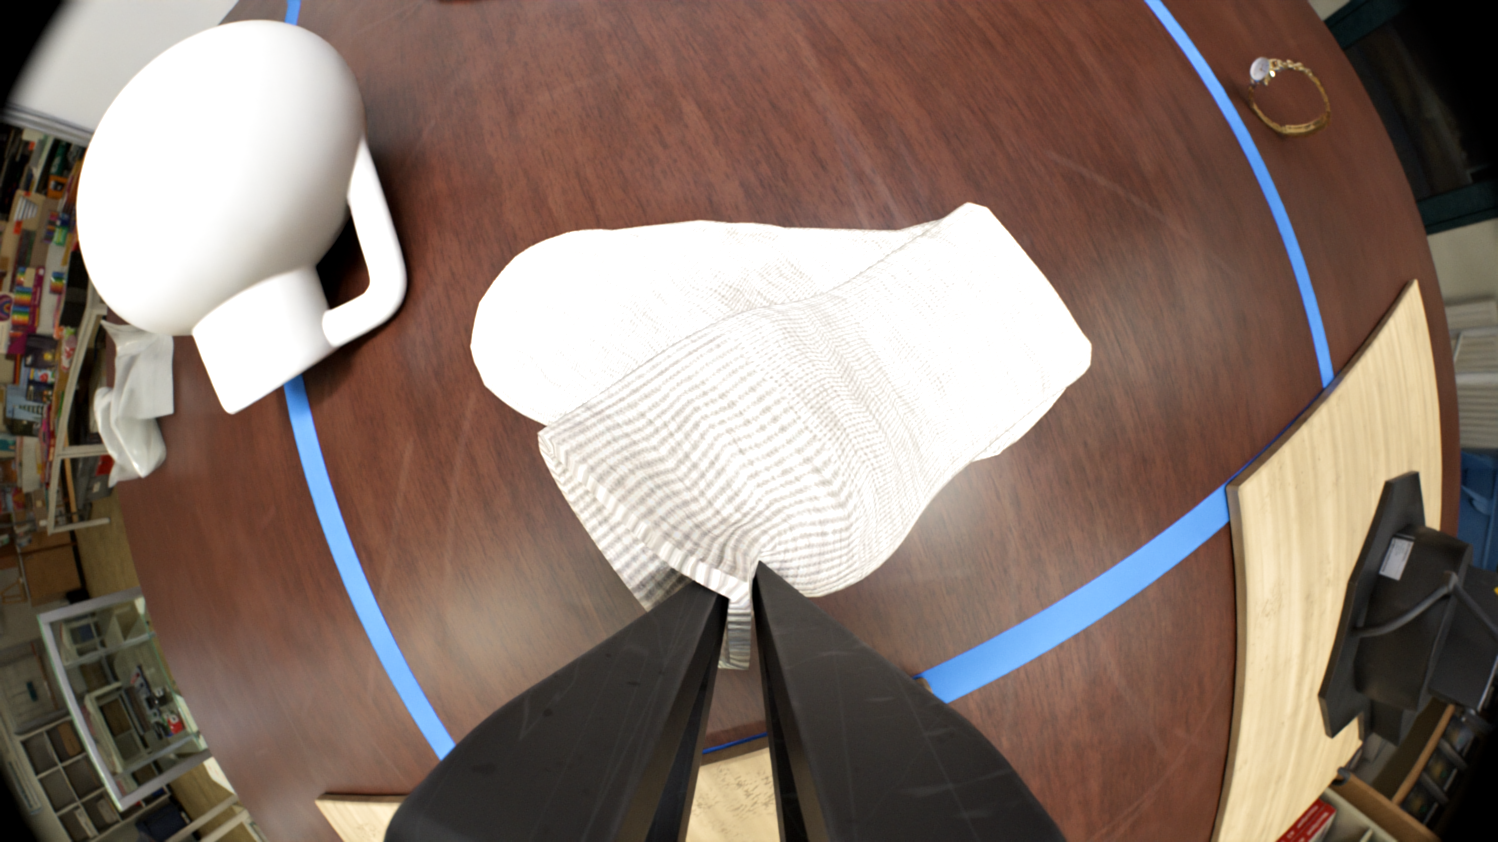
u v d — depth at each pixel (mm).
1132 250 154
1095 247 156
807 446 104
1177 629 160
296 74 88
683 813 60
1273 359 148
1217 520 155
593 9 166
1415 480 111
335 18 178
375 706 194
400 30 174
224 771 231
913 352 147
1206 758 159
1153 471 158
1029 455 163
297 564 194
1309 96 122
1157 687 162
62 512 1240
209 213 81
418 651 188
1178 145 146
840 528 103
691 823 169
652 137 168
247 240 101
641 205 170
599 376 162
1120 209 153
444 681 188
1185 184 148
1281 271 143
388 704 193
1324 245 135
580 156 170
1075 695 165
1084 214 155
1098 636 164
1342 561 134
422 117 175
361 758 199
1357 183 122
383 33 175
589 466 89
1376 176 114
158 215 64
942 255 142
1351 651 125
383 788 199
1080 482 162
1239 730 147
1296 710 140
